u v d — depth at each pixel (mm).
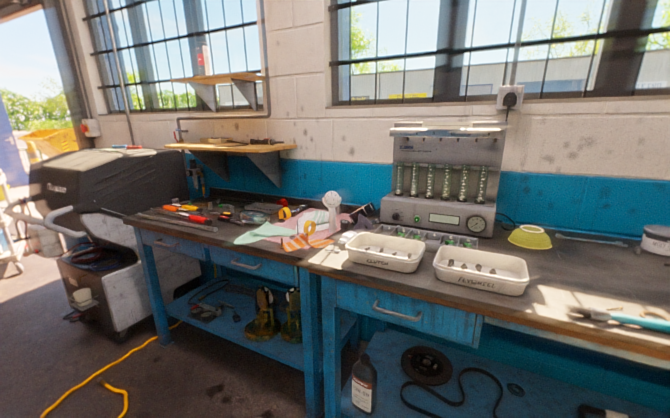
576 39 1106
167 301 2053
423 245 975
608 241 1111
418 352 1508
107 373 1663
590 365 1343
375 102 1491
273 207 1723
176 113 2109
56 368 1700
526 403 1248
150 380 1616
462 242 1084
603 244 1084
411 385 1337
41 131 9220
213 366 1705
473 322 802
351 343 1801
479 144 1206
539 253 1015
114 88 2395
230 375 1644
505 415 1198
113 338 1854
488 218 1120
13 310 2232
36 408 1461
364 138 1535
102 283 1696
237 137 1915
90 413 1434
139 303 1881
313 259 983
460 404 1235
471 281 802
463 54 1307
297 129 1699
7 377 1642
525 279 752
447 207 1177
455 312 818
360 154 1568
